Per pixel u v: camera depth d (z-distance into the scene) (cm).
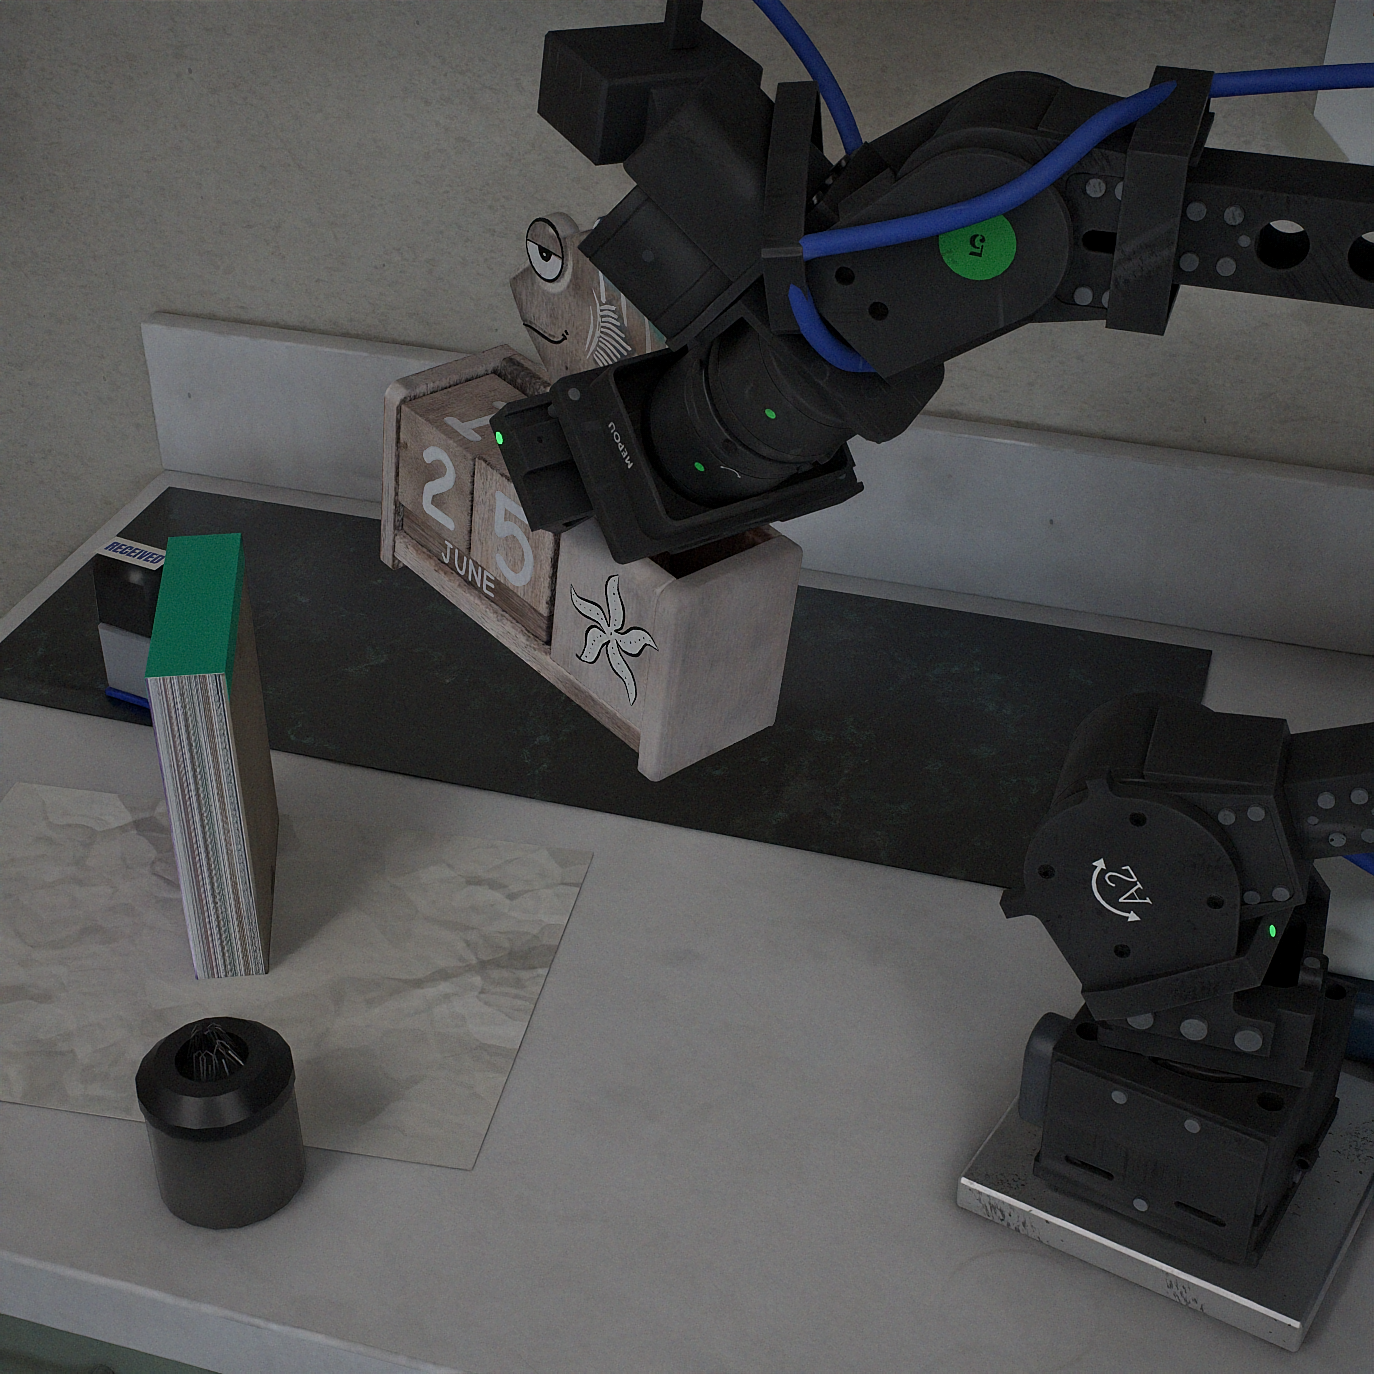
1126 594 120.6
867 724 112.7
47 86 127.7
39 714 114.1
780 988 95.9
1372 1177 84.2
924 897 101.1
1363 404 113.4
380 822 106.2
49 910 100.5
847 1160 87.3
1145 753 76.1
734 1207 85.2
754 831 105.1
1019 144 63.8
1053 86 68.4
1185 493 116.3
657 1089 90.7
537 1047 92.8
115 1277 82.4
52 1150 88.0
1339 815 74.2
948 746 111.0
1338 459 115.5
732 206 68.0
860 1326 80.3
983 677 116.3
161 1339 83.1
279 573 125.8
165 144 127.3
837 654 118.3
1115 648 118.6
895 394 71.1
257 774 97.7
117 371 137.2
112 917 100.1
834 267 66.4
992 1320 80.5
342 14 119.4
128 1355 88.9
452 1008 94.8
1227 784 73.8
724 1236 84.0
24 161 131.0
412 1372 79.3
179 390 133.1
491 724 112.9
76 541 145.9
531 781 108.7
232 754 90.1
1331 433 114.8
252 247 129.2
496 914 100.1
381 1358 79.5
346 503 133.1
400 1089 90.7
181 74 124.5
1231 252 65.0
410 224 125.1
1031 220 63.7
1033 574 121.7
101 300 134.7
